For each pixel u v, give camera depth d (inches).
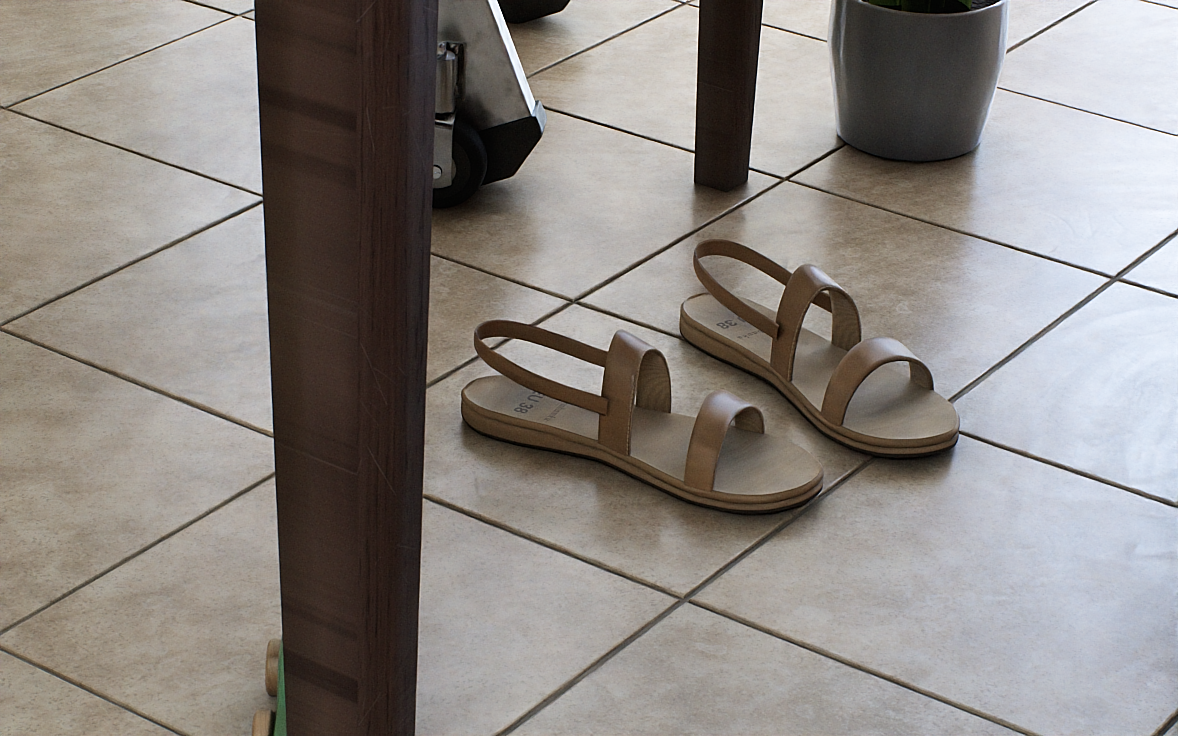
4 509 72.43
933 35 91.74
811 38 104.68
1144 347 82.80
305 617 46.94
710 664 67.16
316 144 42.72
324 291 43.80
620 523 72.82
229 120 95.73
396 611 47.11
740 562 71.30
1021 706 66.00
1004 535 72.92
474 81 89.48
